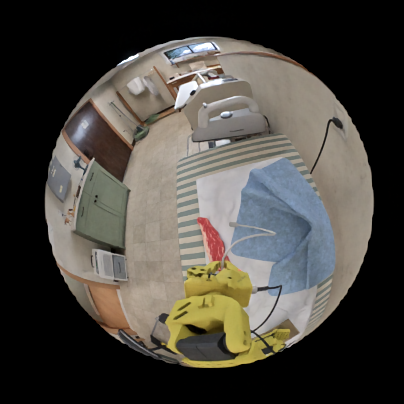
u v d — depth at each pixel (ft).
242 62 1.278
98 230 3.544
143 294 3.770
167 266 4.010
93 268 2.969
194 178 1.299
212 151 1.373
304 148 1.328
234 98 1.053
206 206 1.133
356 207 0.465
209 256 0.935
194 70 5.217
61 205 2.073
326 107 0.423
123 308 3.588
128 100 6.621
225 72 2.874
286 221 0.875
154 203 5.195
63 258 1.308
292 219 0.864
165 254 4.203
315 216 0.727
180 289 3.570
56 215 1.580
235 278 0.378
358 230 0.396
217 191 1.155
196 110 1.958
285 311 0.578
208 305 0.258
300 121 1.104
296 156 1.056
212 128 1.358
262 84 1.422
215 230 0.997
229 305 0.240
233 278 0.371
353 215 0.526
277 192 0.891
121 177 6.654
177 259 4.017
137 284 4.010
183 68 5.315
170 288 3.660
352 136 0.239
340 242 0.767
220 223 1.040
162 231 4.581
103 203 4.091
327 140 0.736
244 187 1.049
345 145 0.445
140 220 5.112
